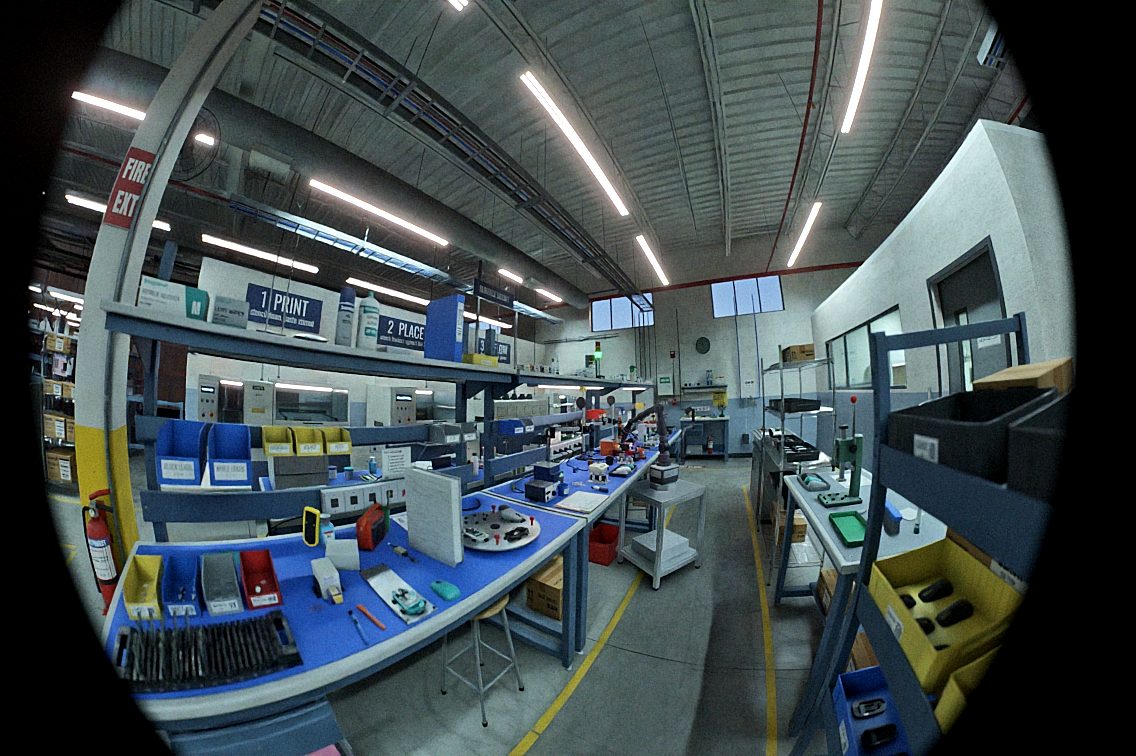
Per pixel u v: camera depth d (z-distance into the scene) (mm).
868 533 431
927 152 1896
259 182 3497
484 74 2732
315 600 513
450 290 10217
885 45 1118
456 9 1331
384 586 672
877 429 471
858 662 449
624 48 2415
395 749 543
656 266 5591
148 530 750
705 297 6564
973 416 227
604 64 2655
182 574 273
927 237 1211
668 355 6914
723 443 5939
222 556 409
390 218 3754
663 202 5238
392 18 1853
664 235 6408
